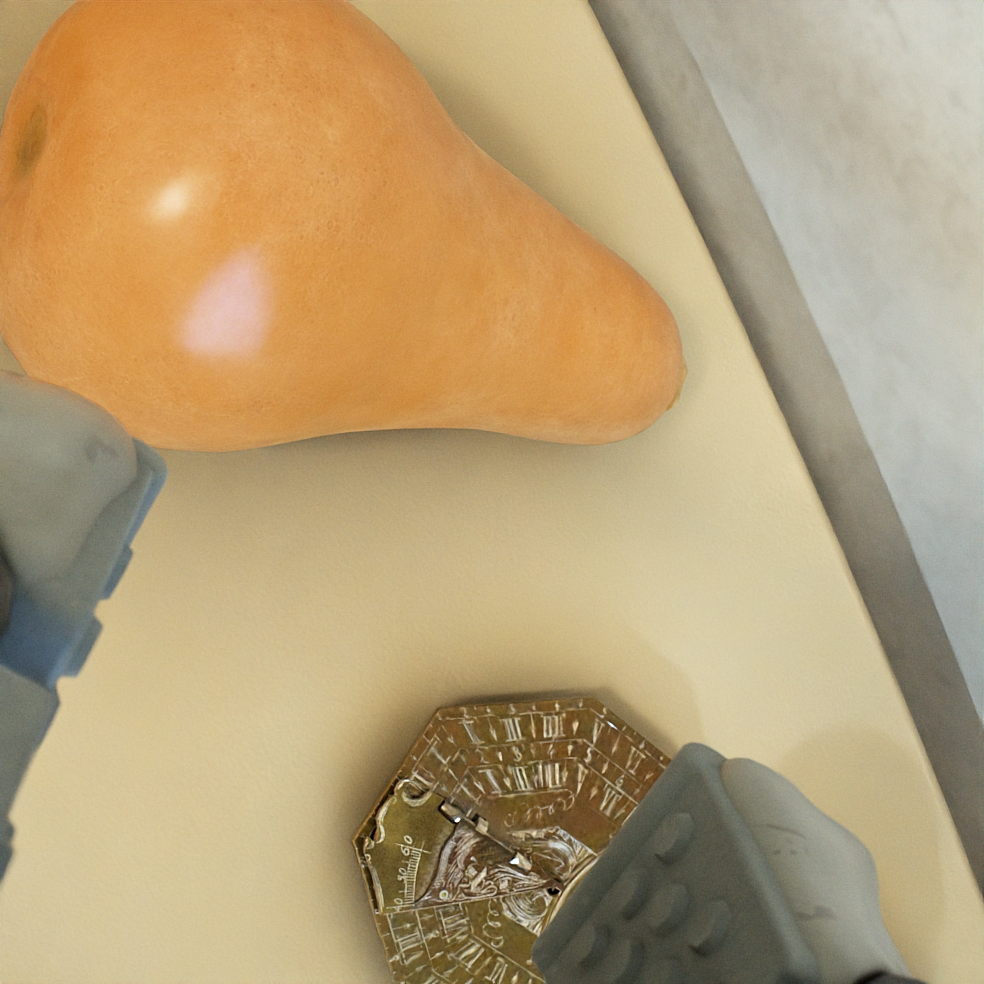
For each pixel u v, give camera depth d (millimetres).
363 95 176
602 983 81
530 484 258
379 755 244
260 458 236
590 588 263
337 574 241
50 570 58
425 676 248
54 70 177
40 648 58
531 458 258
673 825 81
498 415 221
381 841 232
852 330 319
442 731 239
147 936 225
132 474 72
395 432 247
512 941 244
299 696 238
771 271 331
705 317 275
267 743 235
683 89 323
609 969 79
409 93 186
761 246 330
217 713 232
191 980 228
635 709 267
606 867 86
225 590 233
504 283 203
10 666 58
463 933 240
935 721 365
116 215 166
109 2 175
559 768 249
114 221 166
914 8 257
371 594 244
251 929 233
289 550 238
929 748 373
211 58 167
